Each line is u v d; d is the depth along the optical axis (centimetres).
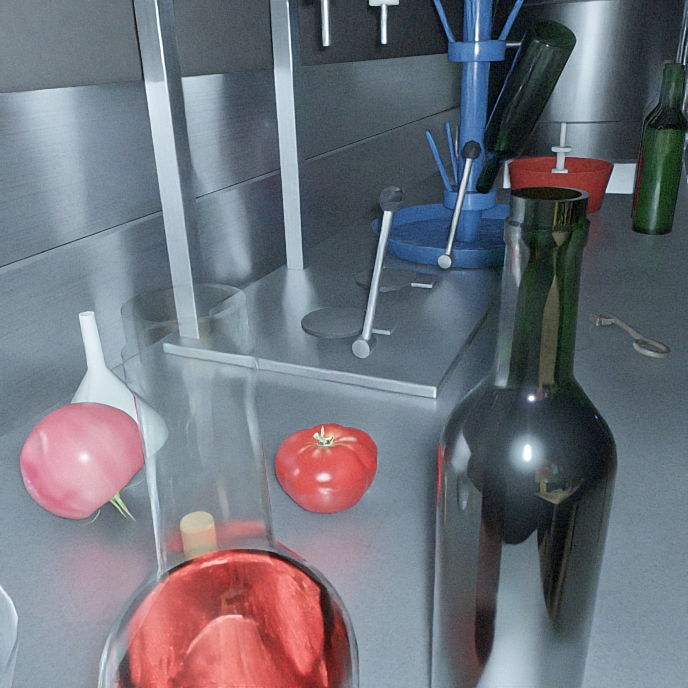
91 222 78.8
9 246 68.9
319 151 131.4
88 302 77.3
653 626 44.1
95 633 45.1
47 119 71.1
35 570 50.8
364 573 49.4
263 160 112.5
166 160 77.9
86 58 75.9
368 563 50.3
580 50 226.8
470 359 82.0
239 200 103.7
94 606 47.3
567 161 159.1
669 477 58.9
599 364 79.6
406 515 55.3
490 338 87.5
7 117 66.6
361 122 148.5
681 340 85.1
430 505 56.4
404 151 171.5
